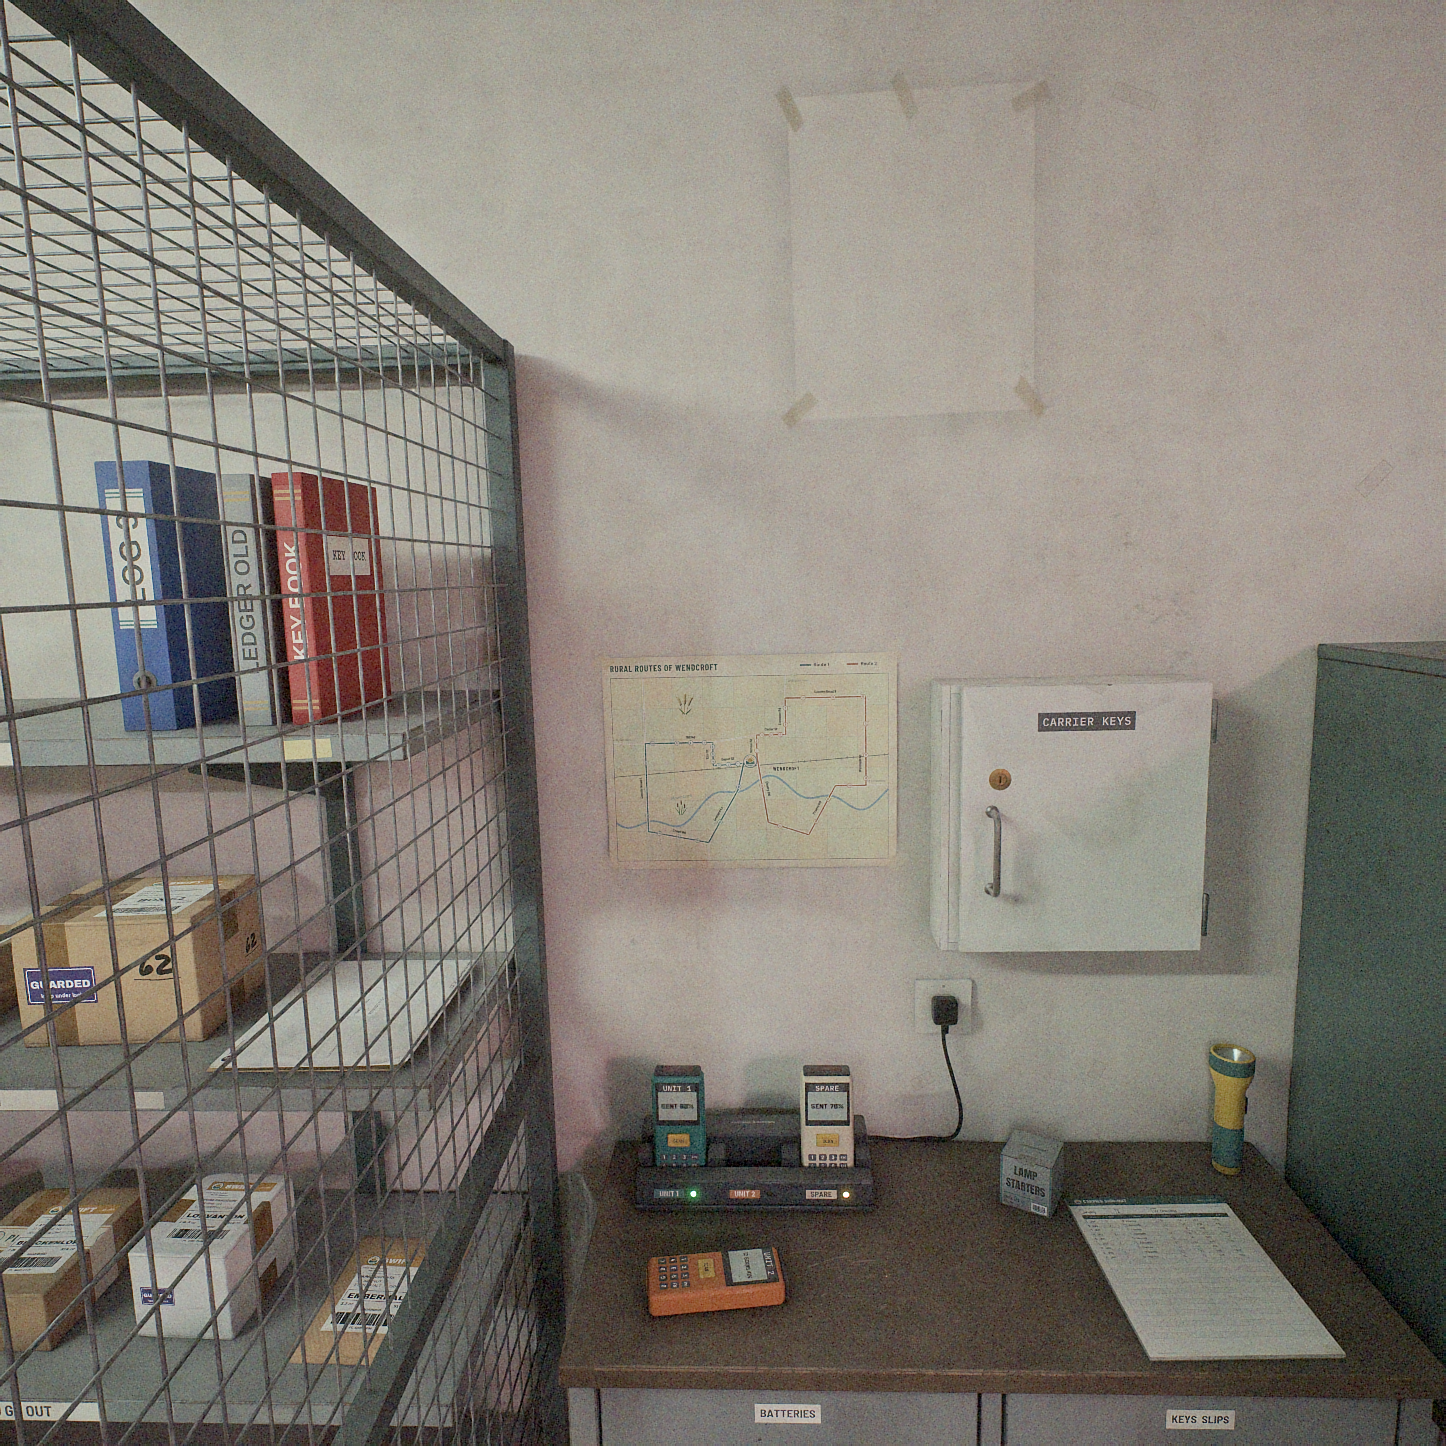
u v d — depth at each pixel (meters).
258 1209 1.323
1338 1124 1.347
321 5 1.318
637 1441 1.128
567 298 1.360
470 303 1.366
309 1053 0.750
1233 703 1.401
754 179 1.327
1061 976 1.472
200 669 1.143
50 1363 1.221
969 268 1.332
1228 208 1.307
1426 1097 1.165
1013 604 1.394
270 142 0.690
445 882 1.492
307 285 1.372
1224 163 1.299
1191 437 1.351
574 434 1.386
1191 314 1.328
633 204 1.338
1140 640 1.394
